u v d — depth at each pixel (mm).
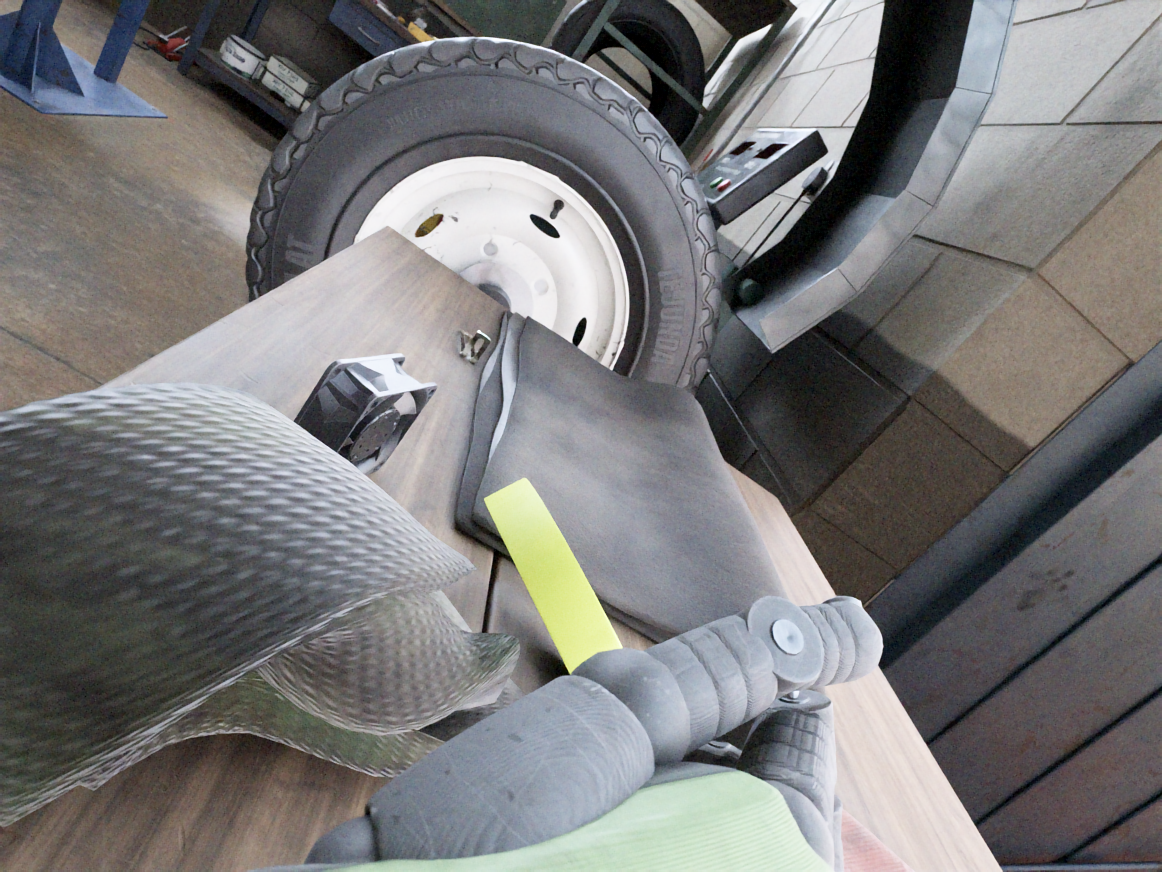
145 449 151
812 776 111
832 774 123
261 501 160
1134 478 923
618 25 2983
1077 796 1287
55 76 2530
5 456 137
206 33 3971
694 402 784
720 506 558
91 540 138
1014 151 1009
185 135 3006
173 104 3230
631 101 950
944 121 908
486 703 242
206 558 145
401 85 922
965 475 946
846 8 2264
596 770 92
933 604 1032
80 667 132
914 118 1072
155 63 3558
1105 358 883
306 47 4170
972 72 886
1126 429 924
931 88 1039
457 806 84
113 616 135
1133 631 1098
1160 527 1003
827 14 2439
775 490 1036
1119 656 1122
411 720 192
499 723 98
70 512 138
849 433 961
